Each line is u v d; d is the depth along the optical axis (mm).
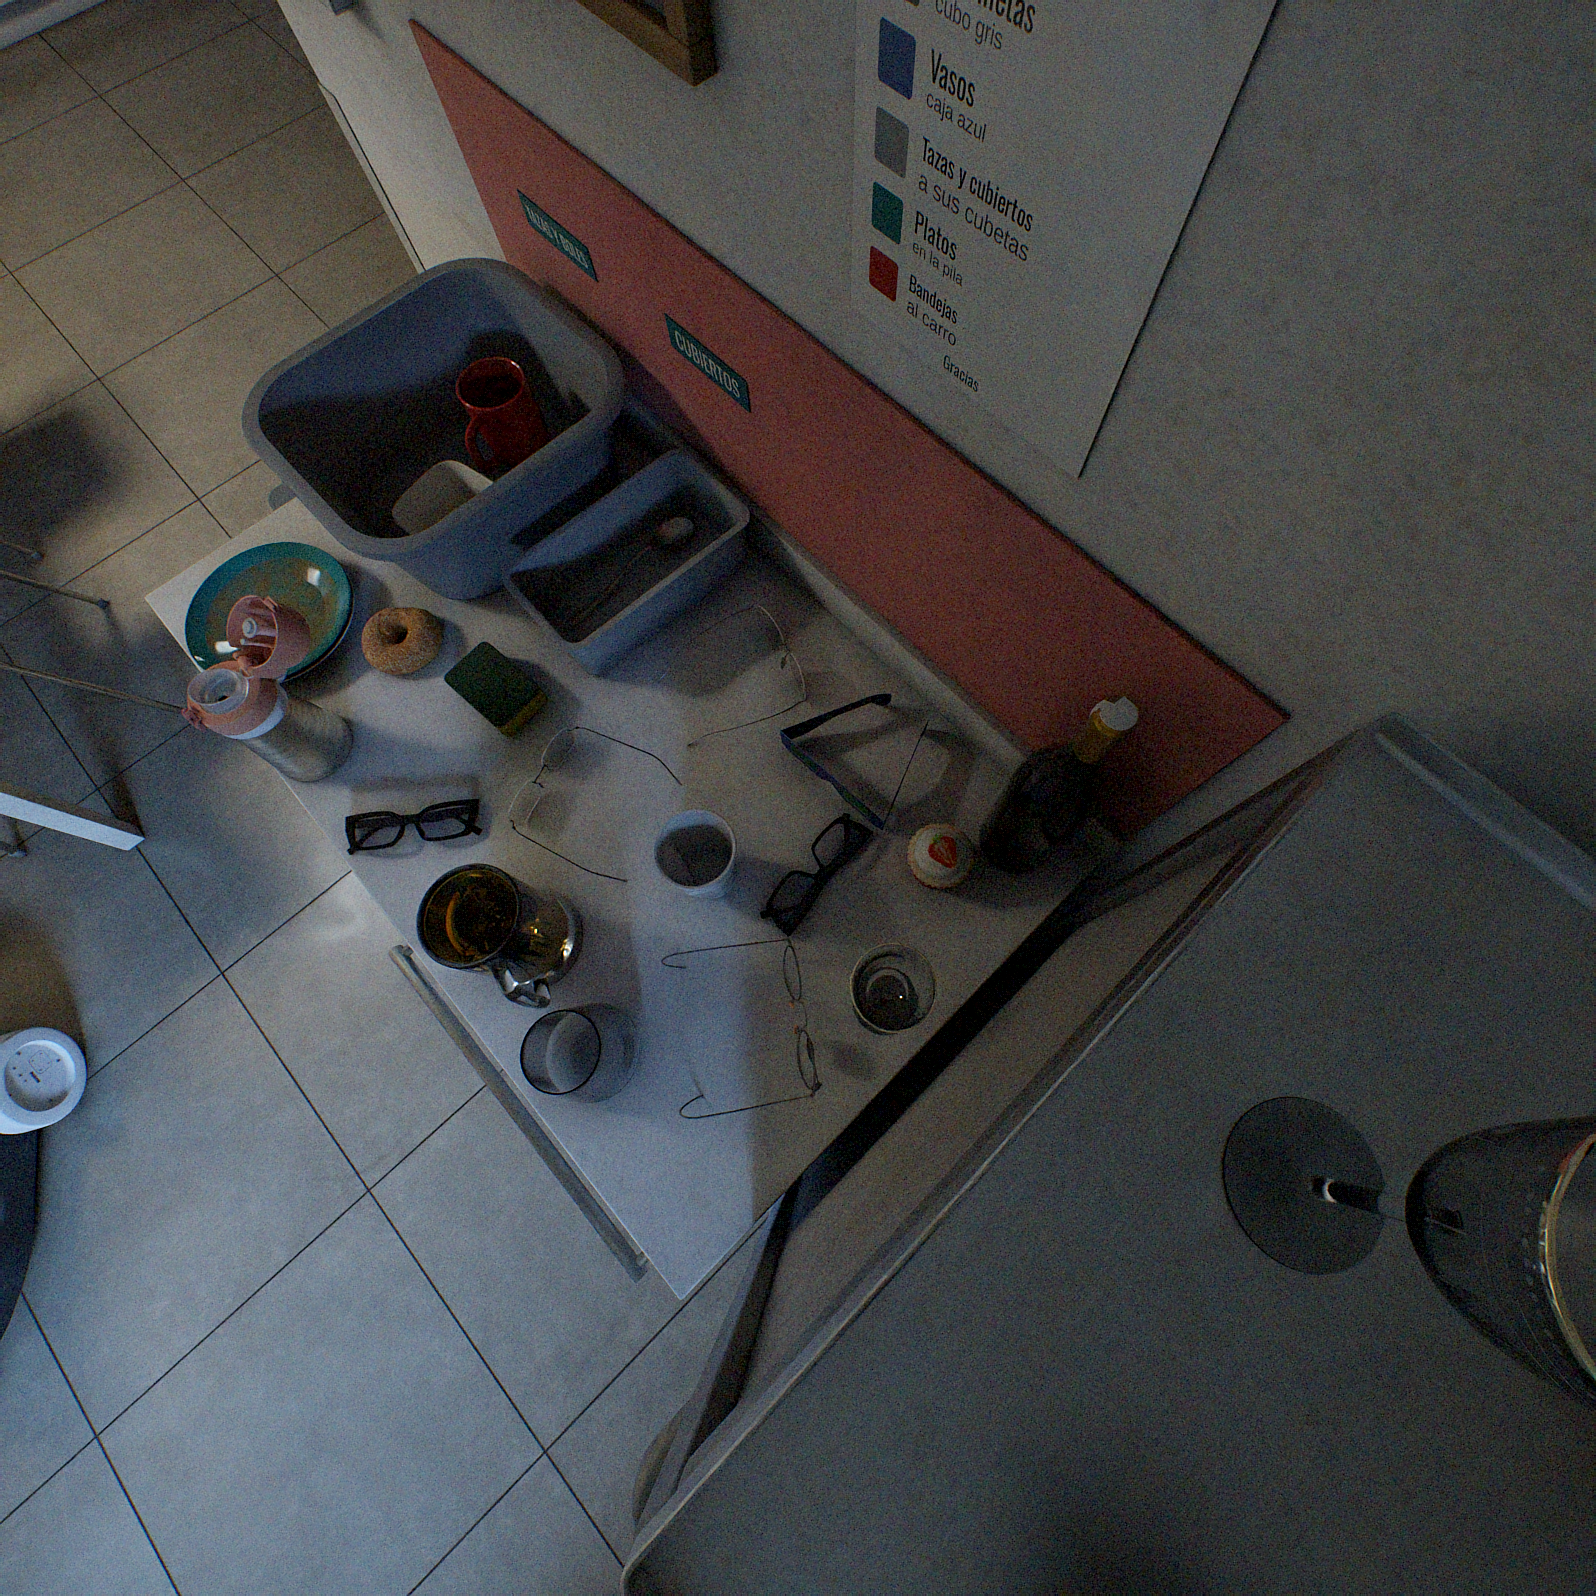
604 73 561
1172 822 670
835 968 759
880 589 775
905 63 378
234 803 1778
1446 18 238
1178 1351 285
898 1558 266
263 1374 1419
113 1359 1429
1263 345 344
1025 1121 294
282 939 1676
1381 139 268
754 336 636
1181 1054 319
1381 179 275
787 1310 448
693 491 903
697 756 832
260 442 785
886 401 564
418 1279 1466
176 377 2194
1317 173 288
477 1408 1399
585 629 881
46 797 1556
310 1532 1343
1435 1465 273
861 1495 272
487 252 975
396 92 854
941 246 436
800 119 454
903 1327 288
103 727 1843
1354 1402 280
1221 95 291
